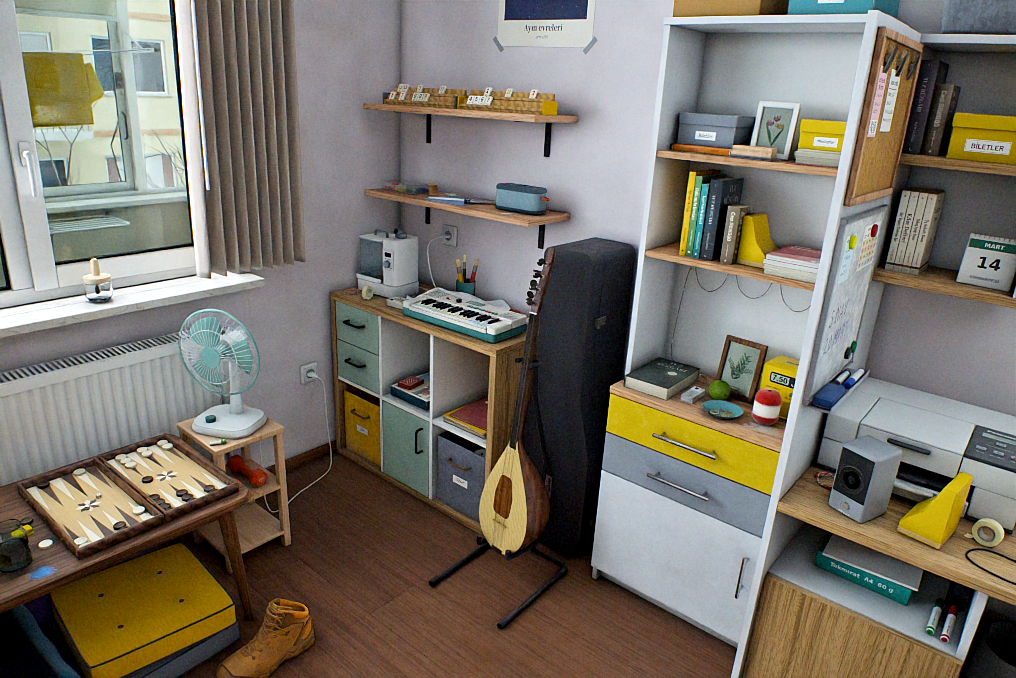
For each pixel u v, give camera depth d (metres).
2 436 1.965
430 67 2.764
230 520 1.983
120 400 2.207
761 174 1.989
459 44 2.639
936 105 1.541
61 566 1.628
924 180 1.720
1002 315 1.694
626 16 2.168
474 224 2.804
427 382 2.840
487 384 2.844
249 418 2.303
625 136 2.270
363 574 2.352
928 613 1.508
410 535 2.574
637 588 2.247
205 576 2.058
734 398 2.083
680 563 2.111
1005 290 1.530
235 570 2.040
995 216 1.638
